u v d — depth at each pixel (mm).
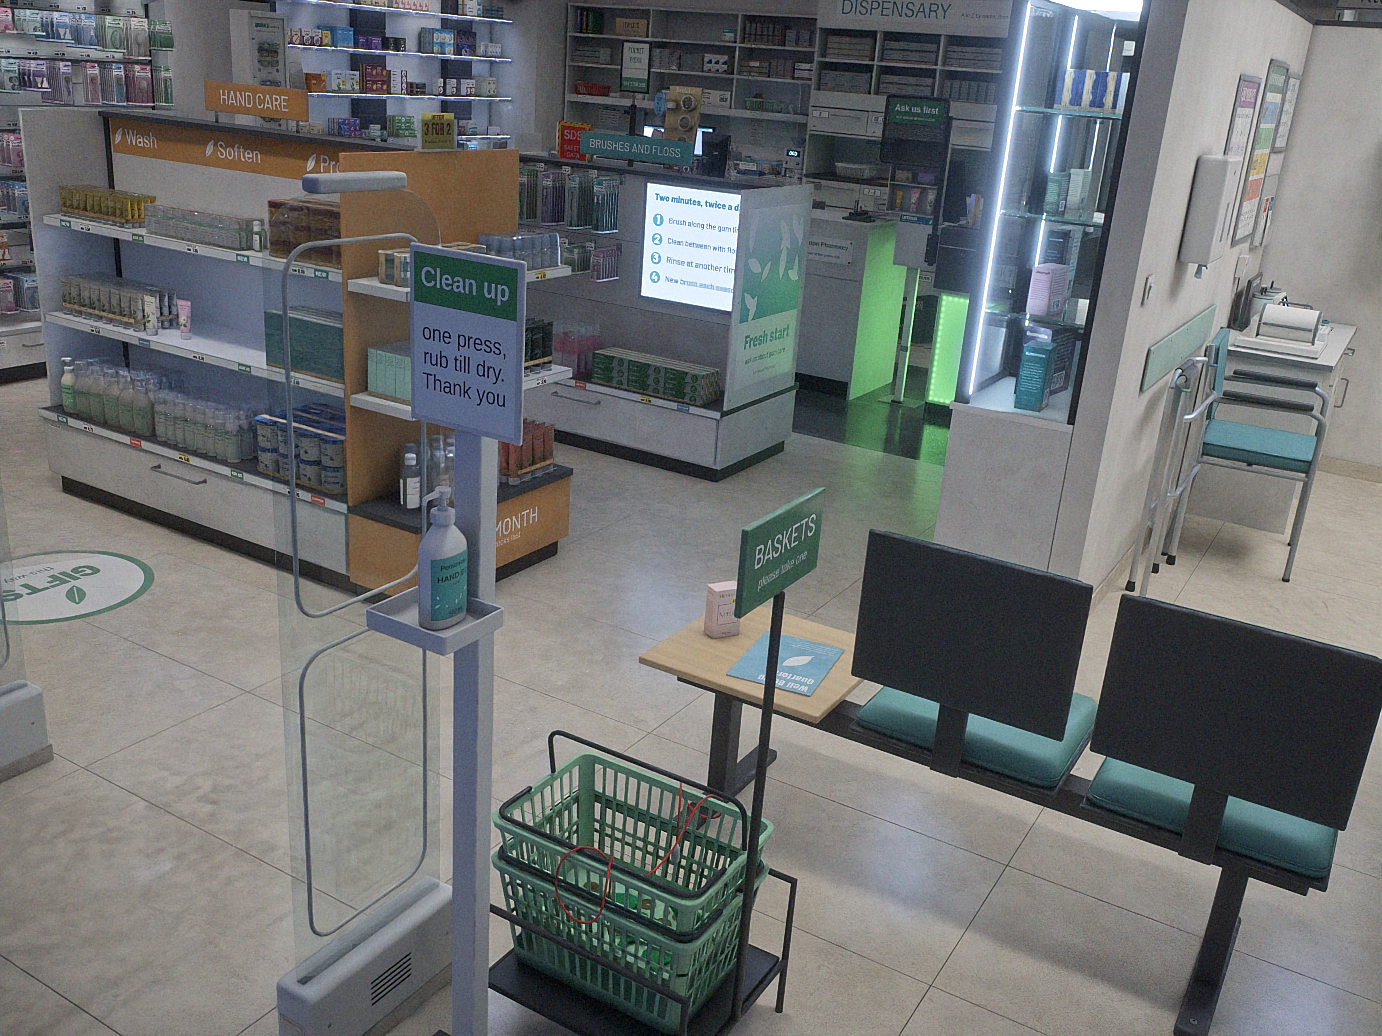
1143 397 4312
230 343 4321
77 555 4232
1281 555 5106
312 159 4124
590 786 2430
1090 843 3037
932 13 8776
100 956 2423
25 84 5979
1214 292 5159
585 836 2449
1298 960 2673
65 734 3167
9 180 6080
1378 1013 2532
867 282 6860
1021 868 2919
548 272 4117
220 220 4064
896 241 6722
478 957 2063
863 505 5323
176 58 6863
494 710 3442
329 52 9279
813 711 2688
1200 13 3634
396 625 1744
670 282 5640
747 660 2890
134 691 3397
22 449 5226
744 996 2262
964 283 6591
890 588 2511
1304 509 4716
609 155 5681
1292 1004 2539
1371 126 5858
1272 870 2289
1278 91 5318
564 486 4444
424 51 10002
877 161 9772
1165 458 5075
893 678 2562
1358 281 6054
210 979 2387
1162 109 3569
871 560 2516
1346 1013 2525
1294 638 2137
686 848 2899
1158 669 2271
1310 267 6145
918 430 6537
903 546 2471
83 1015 2276
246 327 4507
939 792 3208
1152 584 4696
